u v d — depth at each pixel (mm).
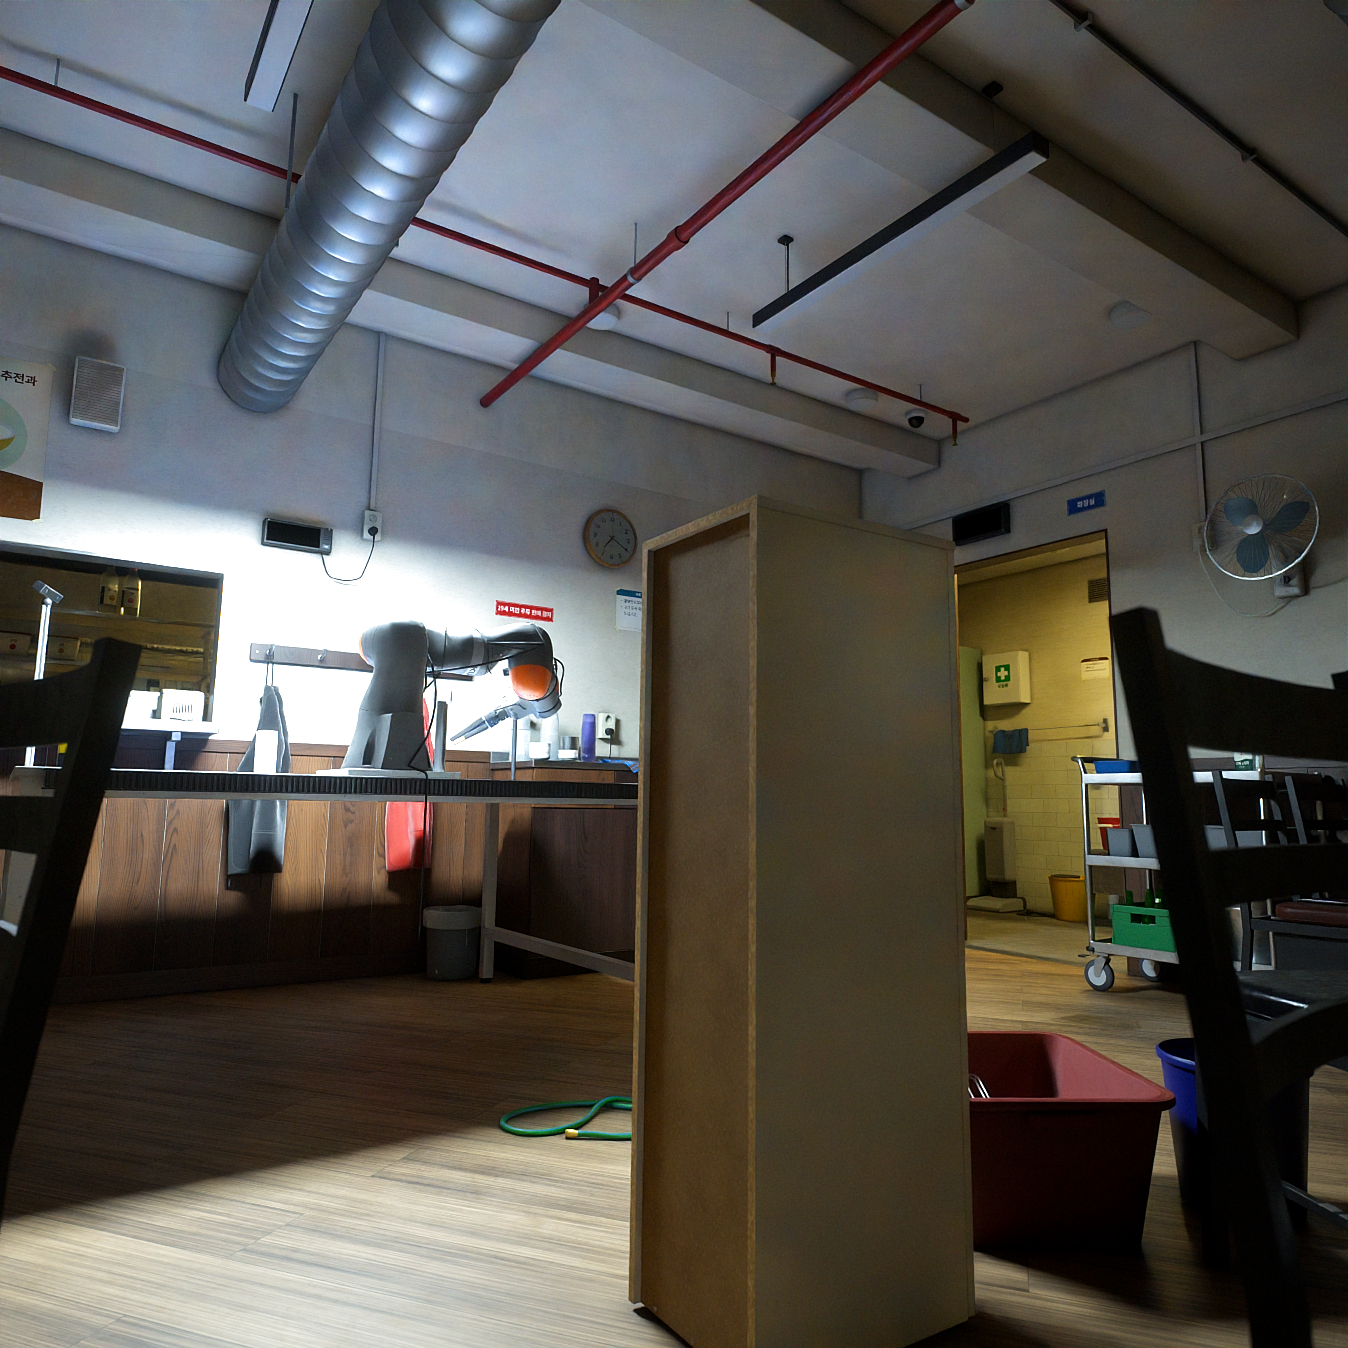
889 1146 1293
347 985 3724
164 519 3674
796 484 5594
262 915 3718
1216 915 543
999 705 7203
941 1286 1317
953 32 2560
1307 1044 626
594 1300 1395
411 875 4064
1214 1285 1465
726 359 4460
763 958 1212
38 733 904
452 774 2529
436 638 2695
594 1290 1424
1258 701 722
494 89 2168
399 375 4278
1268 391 3951
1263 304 3713
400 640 2525
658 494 5019
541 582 4569
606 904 4079
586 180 3191
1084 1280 1475
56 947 712
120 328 3660
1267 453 3932
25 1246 1536
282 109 2882
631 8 2305
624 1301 1393
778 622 1288
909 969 1350
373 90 2204
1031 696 6998
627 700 4771
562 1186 1807
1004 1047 2019
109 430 3557
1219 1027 526
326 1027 3036
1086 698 6630
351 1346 1269
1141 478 4380
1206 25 2525
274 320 3209
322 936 3835
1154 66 2667
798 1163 1206
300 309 3093
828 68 2483
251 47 2646
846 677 1346
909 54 2359
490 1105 2281
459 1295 1404
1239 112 2838
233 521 3815
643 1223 1385
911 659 1423
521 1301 1389
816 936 1264
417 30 2007
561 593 4625
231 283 3862
